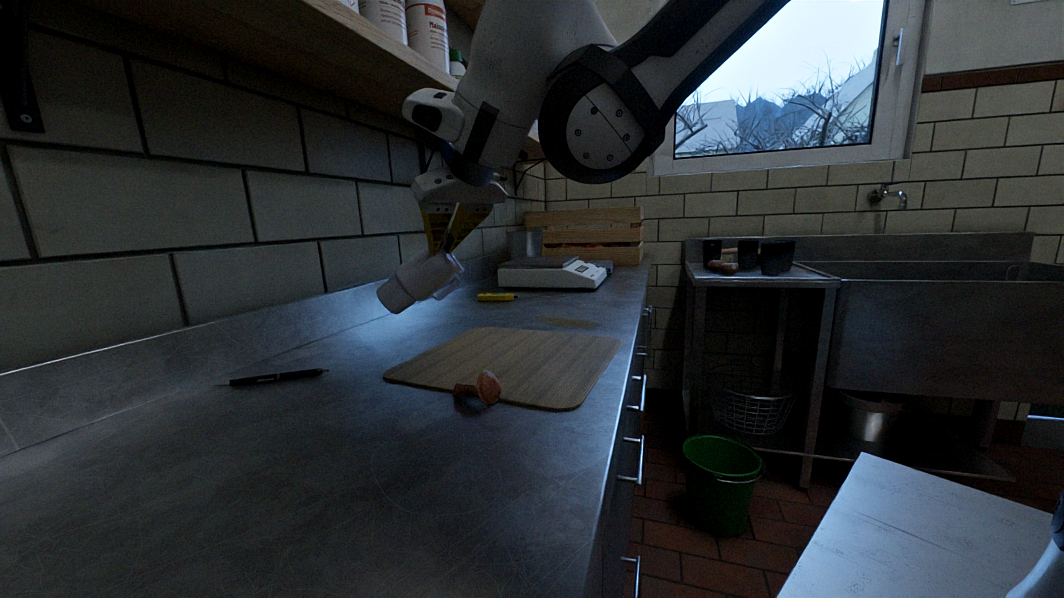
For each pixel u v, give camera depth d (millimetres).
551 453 336
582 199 2122
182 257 520
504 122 383
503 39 338
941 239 1625
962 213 1615
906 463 1392
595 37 355
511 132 394
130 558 240
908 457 1425
